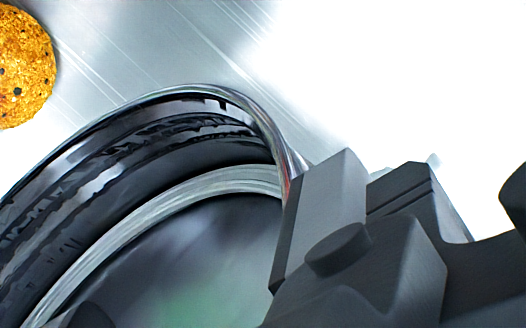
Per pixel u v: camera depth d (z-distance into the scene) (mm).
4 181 532
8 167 526
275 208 171
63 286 198
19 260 198
